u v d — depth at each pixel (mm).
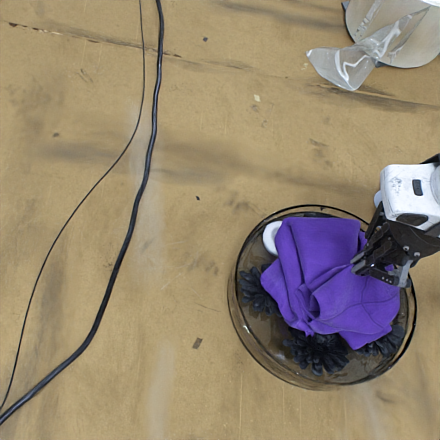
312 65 1202
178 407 833
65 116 1004
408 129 1164
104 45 1090
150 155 998
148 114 1044
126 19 1145
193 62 1120
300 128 1107
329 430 866
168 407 830
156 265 920
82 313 861
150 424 815
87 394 814
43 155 962
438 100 1233
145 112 1045
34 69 1032
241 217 993
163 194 979
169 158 1013
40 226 907
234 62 1159
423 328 975
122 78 1066
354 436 871
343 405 887
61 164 962
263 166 1050
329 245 873
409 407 910
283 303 860
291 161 1069
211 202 993
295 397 876
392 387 918
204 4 1209
